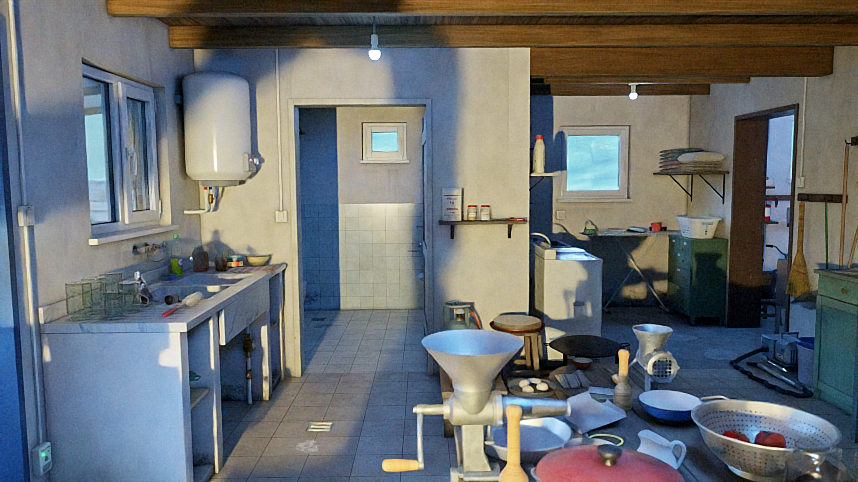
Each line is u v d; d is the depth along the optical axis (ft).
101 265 10.600
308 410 13.392
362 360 17.100
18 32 8.468
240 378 13.954
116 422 9.005
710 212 21.807
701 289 20.697
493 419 4.514
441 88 15.148
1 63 8.060
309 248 23.675
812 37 13.710
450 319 15.667
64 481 9.073
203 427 10.438
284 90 15.100
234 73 15.047
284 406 13.640
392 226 23.644
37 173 8.860
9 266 8.185
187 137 13.817
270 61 15.034
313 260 23.719
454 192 14.945
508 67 15.125
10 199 8.213
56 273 9.298
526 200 15.423
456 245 15.500
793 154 16.833
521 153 15.317
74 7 9.841
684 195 23.699
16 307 8.316
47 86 9.114
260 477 10.370
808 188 16.257
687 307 20.886
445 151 15.287
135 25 11.937
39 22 8.936
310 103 15.098
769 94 18.043
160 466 9.073
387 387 14.848
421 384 15.049
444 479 10.255
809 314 16.260
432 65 15.096
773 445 4.708
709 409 5.053
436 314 15.650
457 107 15.195
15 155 8.384
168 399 8.985
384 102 15.121
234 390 13.976
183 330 8.897
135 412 8.995
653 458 3.626
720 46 13.919
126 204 11.919
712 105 21.589
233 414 13.192
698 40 13.681
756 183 20.074
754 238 20.235
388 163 23.433
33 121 8.778
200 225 15.333
